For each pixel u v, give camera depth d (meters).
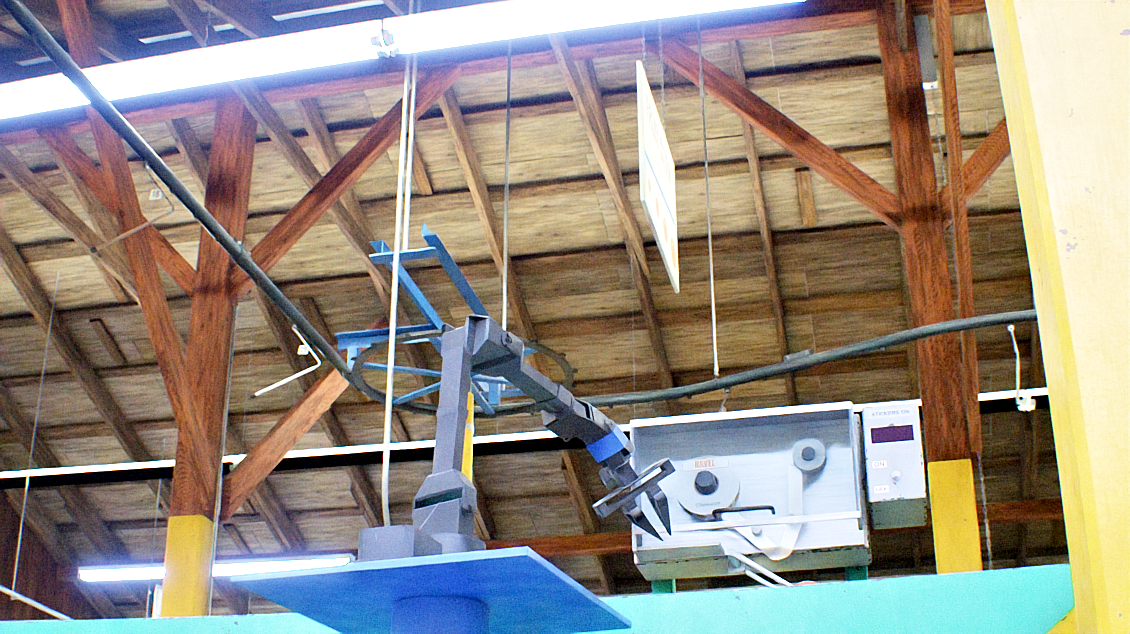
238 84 7.620
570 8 5.016
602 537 11.591
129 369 10.889
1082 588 1.506
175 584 7.031
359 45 5.173
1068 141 1.618
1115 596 1.404
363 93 8.847
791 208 9.286
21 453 11.879
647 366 10.498
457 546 2.056
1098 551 1.430
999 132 7.073
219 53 5.297
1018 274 9.556
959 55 8.259
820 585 2.297
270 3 8.131
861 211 9.258
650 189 4.239
